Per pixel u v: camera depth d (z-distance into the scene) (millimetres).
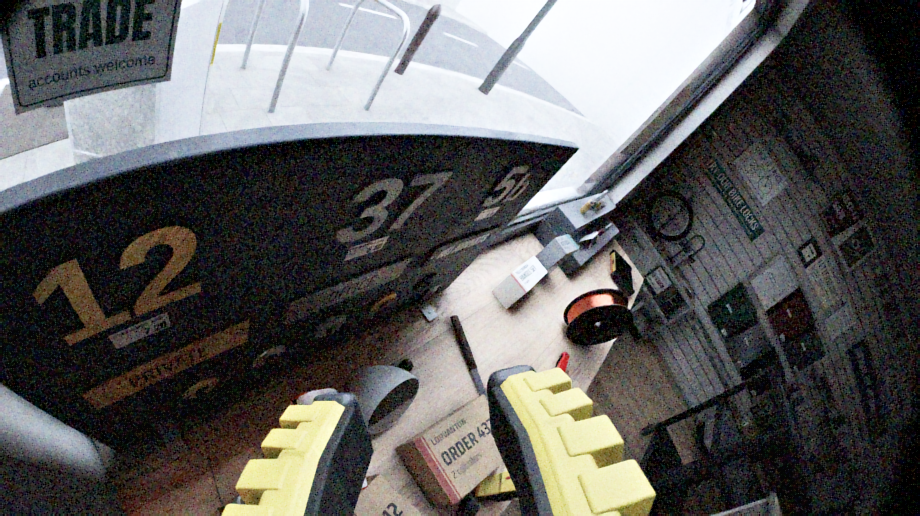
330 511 58
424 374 649
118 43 94
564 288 1083
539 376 82
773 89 1357
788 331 1724
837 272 1375
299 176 192
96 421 218
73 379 158
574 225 1056
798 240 1595
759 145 1615
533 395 76
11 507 123
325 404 86
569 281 1127
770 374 1225
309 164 189
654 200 2264
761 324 1994
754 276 1898
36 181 73
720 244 2111
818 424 1627
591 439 57
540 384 79
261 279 259
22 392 116
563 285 1090
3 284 74
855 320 1291
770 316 1827
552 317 960
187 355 259
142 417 288
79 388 169
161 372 245
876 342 1140
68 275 106
